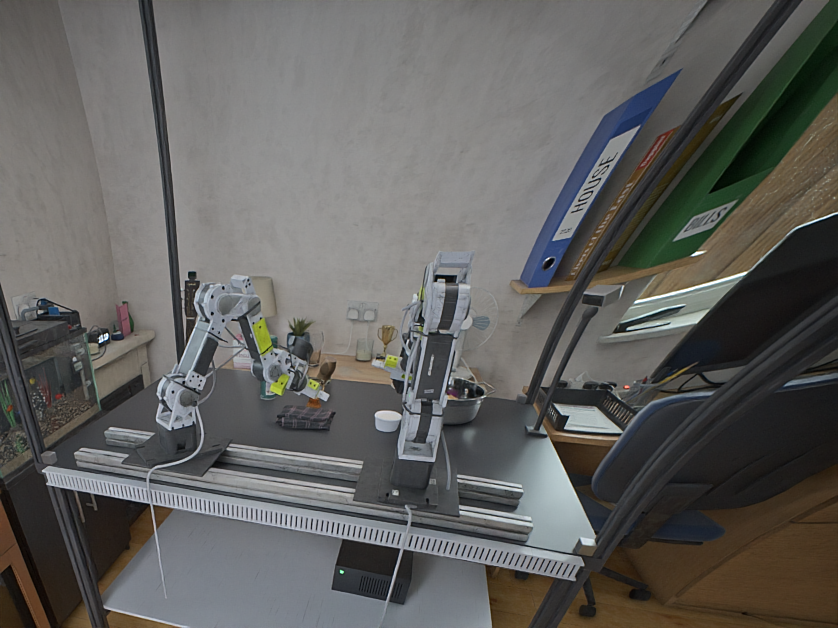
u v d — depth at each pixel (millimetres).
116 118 1971
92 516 1946
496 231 1807
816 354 702
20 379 1132
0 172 1637
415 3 1649
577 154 1698
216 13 1767
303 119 1791
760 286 1667
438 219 1829
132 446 1339
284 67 1756
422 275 1956
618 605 1994
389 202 1841
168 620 1633
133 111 1941
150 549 1964
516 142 1702
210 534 2048
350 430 1432
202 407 1599
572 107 1666
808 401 1397
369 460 1168
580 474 2183
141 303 2401
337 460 1185
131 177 2056
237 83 1806
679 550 1976
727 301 1684
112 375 2231
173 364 2562
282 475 1209
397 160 1774
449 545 989
